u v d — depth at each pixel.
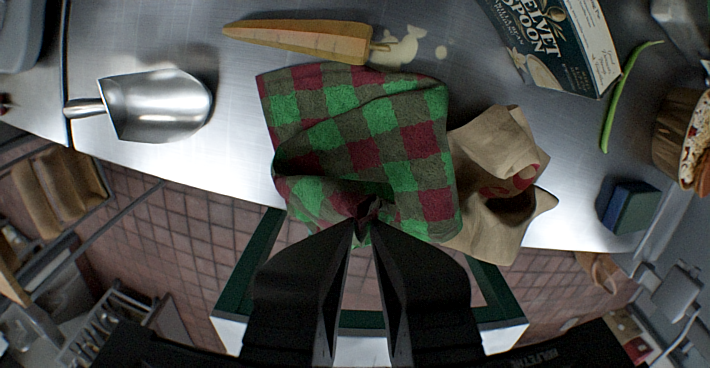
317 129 0.205
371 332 0.309
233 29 0.166
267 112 0.206
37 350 0.650
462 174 0.234
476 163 0.226
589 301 1.828
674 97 0.193
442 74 0.204
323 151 0.204
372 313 0.342
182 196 1.239
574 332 0.052
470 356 0.051
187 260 1.421
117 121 0.184
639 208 0.233
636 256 0.308
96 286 1.550
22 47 0.113
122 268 1.486
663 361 1.205
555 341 0.054
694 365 0.840
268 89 0.200
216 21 0.178
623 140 0.230
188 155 0.222
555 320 1.875
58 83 0.176
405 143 0.192
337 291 0.102
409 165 0.195
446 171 0.186
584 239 0.285
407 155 0.194
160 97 0.191
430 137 0.181
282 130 0.213
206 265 1.433
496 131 0.162
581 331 0.052
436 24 0.188
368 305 1.578
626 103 0.213
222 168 0.229
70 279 1.223
